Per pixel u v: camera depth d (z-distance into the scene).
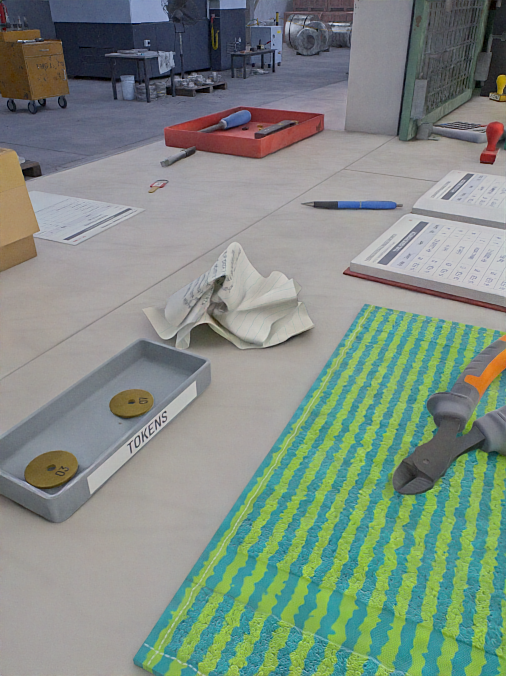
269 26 11.268
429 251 0.620
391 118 1.197
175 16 8.575
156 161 1.021
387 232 0.671
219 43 10.673
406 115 1.104
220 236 0.698
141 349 0.451
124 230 0.718
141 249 0.663
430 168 0.971
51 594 0.280
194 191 0.862
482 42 1.759
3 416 0.399
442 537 0.303
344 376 0.432
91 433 0.379
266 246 0.670
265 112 1.302
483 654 0.249
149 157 1.047
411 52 1.049
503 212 0.715
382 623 0.262
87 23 9.323
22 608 0.273
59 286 0.579
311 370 0.447
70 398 0.393
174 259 0.638
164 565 0.294
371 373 0.435
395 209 0.784
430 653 0.250
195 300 0.475
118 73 9.469
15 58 6.656
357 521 0.313
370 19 1.130
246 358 0.462
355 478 0.340
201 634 0.257
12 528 0.315
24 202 0.598
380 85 1.178
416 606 0.269
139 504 0.329
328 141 1.157
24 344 0.482
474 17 1.535
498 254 0.612
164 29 9.587
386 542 0.300
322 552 0.295
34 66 6.735
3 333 0.498
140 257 0.643
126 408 0.396
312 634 0.257
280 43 11.586
